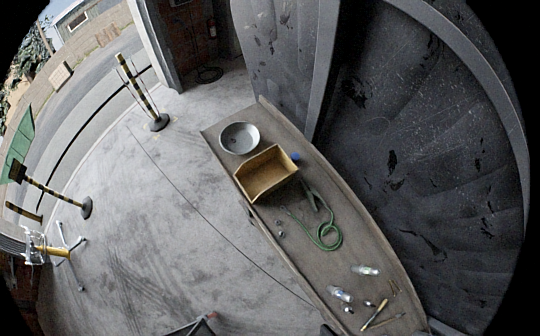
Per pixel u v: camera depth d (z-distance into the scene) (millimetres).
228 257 1216
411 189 287
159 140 1621
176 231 1278
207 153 1555
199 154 1551
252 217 965
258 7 291
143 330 884
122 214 1306
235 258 1214
